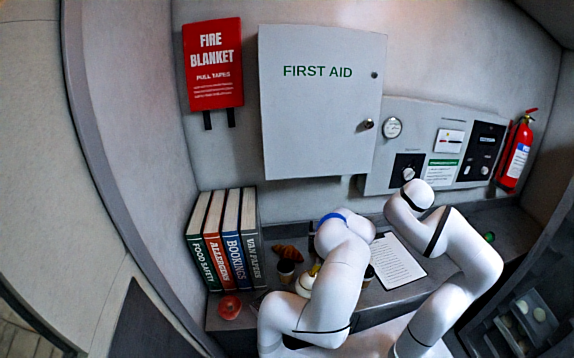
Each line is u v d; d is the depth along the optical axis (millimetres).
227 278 739
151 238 438
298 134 641
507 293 975
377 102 624
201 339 592
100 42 213
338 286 321
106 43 229
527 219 1205
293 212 990
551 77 770
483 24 601
